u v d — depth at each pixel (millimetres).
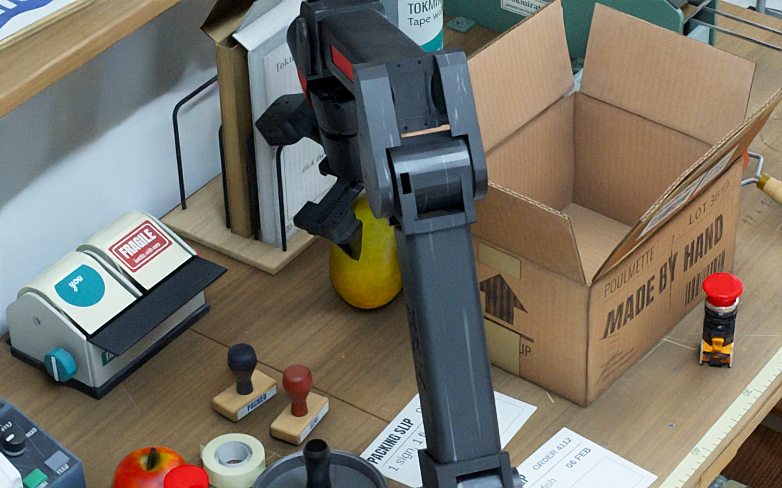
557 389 1874
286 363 1926
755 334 1942
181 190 2099
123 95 2038
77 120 1991
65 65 1551
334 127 1809
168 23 2057
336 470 1795
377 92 1524
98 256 1915
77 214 2042
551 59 1996
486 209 1790
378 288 1939
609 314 1832
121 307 1885
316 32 1718
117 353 1835
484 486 1583
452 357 1561
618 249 1737
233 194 2046
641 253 1831
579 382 1849
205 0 2095
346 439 1839
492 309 1878
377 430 1847
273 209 2030
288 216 2052
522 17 2367
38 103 1933
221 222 2094
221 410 1859
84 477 1742
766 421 2898
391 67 1537
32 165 1958
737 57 1907
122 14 1592
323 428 1851
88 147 2020
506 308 1864
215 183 2151
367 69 1527
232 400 1858
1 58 1544
